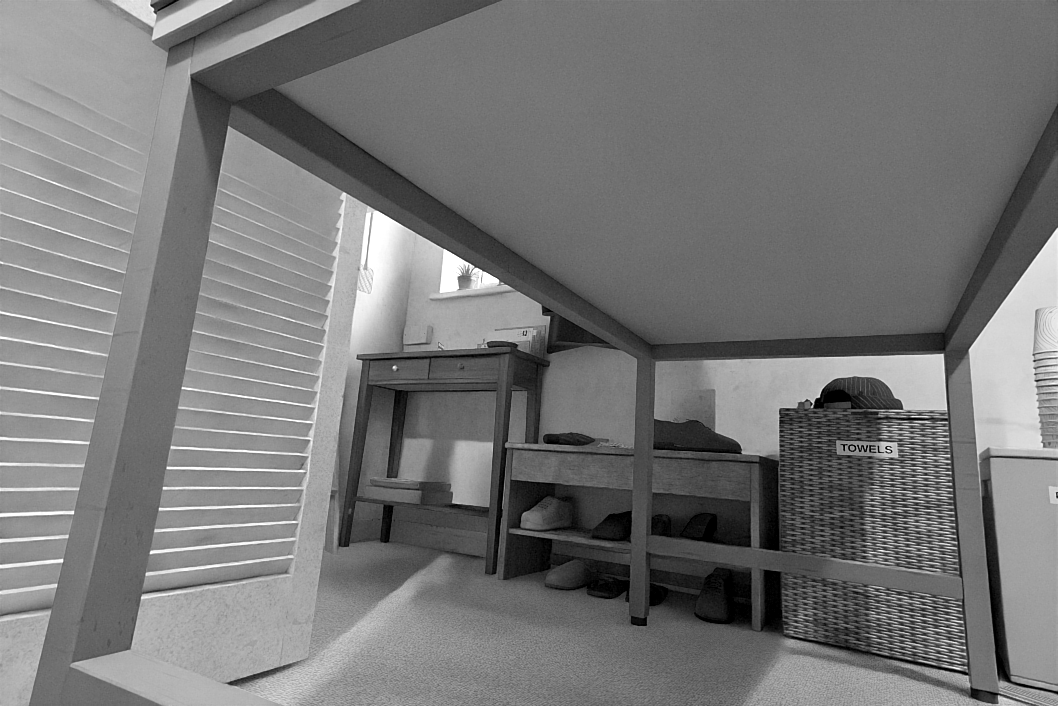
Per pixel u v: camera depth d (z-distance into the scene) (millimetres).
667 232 866
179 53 530
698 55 501
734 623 1600
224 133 541
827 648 1432
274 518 1049
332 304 1152
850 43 479
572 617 1529
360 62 541
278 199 1062
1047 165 567
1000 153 618
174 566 906
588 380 2315
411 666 1095
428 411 2703
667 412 2127
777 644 1429
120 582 457
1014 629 1297
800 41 479
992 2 434
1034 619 1284
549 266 1048
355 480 2459
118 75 862
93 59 835
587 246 941
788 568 1357
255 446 1020
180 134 507
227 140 986
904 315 1197
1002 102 540
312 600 1090
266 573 1035
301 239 1116
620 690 1050
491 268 955
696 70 519
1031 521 1314
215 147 533
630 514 2065
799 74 517
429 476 2626
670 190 738
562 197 777
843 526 1478
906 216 769
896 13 447
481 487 2473
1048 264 1666
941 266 929
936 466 1411
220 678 940
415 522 2604
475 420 2557
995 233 784
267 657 1010
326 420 1129
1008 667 1299
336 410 1150
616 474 1812
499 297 2621
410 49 518
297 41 459
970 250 863
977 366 1699
